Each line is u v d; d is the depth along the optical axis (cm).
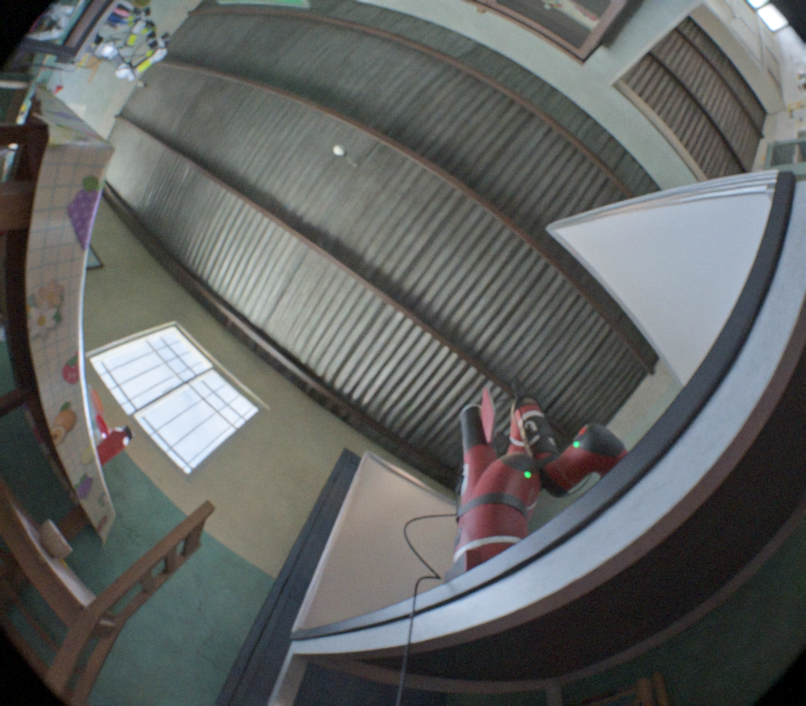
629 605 27.6
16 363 31.0
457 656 37.4
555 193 154.1
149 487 76.8
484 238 168.6
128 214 171.5
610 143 138.0
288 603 79.4
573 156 145.9
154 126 152.7
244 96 147.0
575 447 54.0
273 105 150.4
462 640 23.1
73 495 42.8
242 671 41.4
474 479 55.0
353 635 34.1
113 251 146.9
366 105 147.8
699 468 13.3
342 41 131.6
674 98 102.6
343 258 178.1
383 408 203.6
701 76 76.8
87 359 85.4
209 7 100.7
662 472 16.7
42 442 40.8
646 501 16.5
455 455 209.4
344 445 186.4
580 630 31.0
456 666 41.7
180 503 83.3
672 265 50.5
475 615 22.2
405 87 142.9
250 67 138.4
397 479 139.7
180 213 176.3
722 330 16.0
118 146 156.7
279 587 82.9
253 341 199.3
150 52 41.2
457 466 212.5
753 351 12.2
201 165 164.1
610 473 21.4
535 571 21.4
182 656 32.4
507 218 156.2
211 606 57.6
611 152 139.2
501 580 23.9
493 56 128.9
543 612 19.3
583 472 51.1
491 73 133.5
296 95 141.1
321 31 127.0
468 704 59.6
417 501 133.9
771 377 9.6
